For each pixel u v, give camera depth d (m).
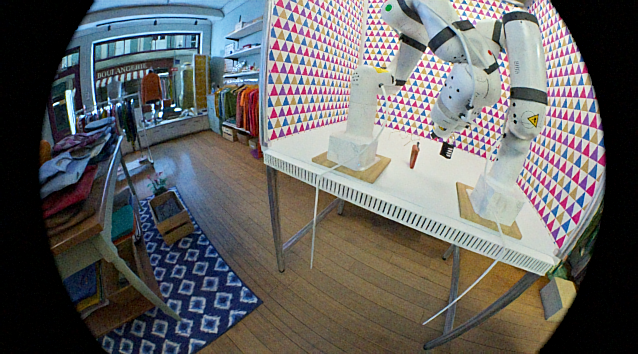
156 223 0.886
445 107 0.284
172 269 0.820
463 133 0.841
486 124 0.739
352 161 0.477
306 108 0.780
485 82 0.198
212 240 1.132
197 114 3.380
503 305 0.283
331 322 0.739
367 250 1.219
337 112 1.022
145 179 1.651
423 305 0.797
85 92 1.293
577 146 0.164
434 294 0.855
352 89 0.453
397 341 0.618
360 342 0.633
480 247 0.282
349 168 0.490
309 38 0.626
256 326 0.668
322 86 0.819
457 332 0.408
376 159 0.554
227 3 2.352
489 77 0.202
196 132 3.478
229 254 1.060
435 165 0.612
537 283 0.635
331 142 0.504
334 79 0.882
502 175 0.293
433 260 1.111
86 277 0.280
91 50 1.035
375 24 0.884
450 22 0.199
